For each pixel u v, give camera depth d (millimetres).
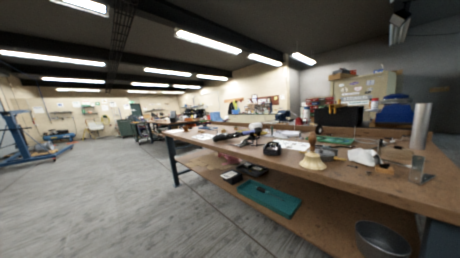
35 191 1789
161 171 2161
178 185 1703
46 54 2973
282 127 1247
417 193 318
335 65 4615
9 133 3988
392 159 503
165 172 2117
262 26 2981
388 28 3395
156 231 1074
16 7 2089
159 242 982
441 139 2887
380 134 807
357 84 2982
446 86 3229
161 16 2178
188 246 940
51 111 5216
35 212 1382
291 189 944
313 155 473
